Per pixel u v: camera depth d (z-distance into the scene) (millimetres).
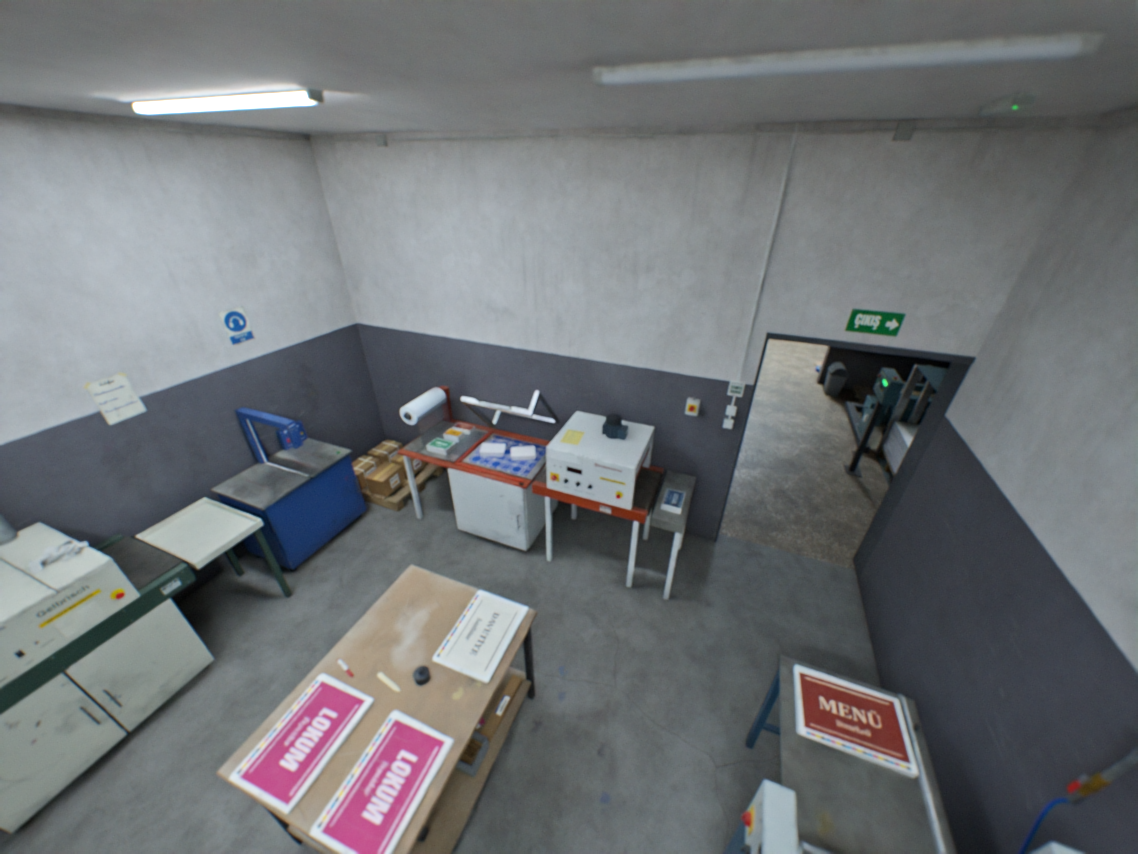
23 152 2283
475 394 4350
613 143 2837
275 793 1686
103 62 1333
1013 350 2307
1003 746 1817
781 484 4882
